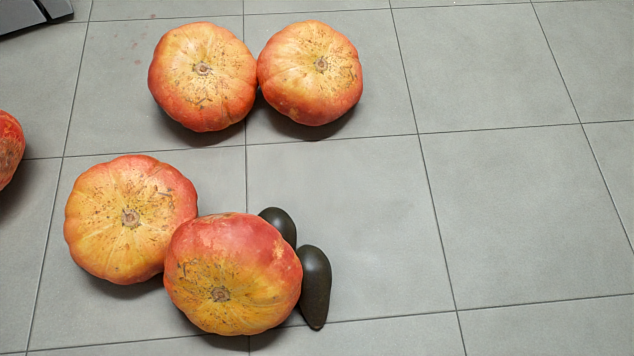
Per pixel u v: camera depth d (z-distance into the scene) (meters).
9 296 0.632
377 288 0.655
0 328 0.612
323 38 0.713
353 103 0.740
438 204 0.718
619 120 0.804
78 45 0.837
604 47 0.881
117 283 0.600
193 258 0.521
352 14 0.896
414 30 0.883
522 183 0.740
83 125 0.760
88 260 0.573
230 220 0.531
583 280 0.671
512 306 0.650
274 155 0.747
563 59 0.863
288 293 0.540
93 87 0.796
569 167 0.757
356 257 0.674
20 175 0.715
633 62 0.866
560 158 0.764
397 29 0.883
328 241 0.684
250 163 0.739
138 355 0.604
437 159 0.755
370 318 0.636
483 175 0.744
